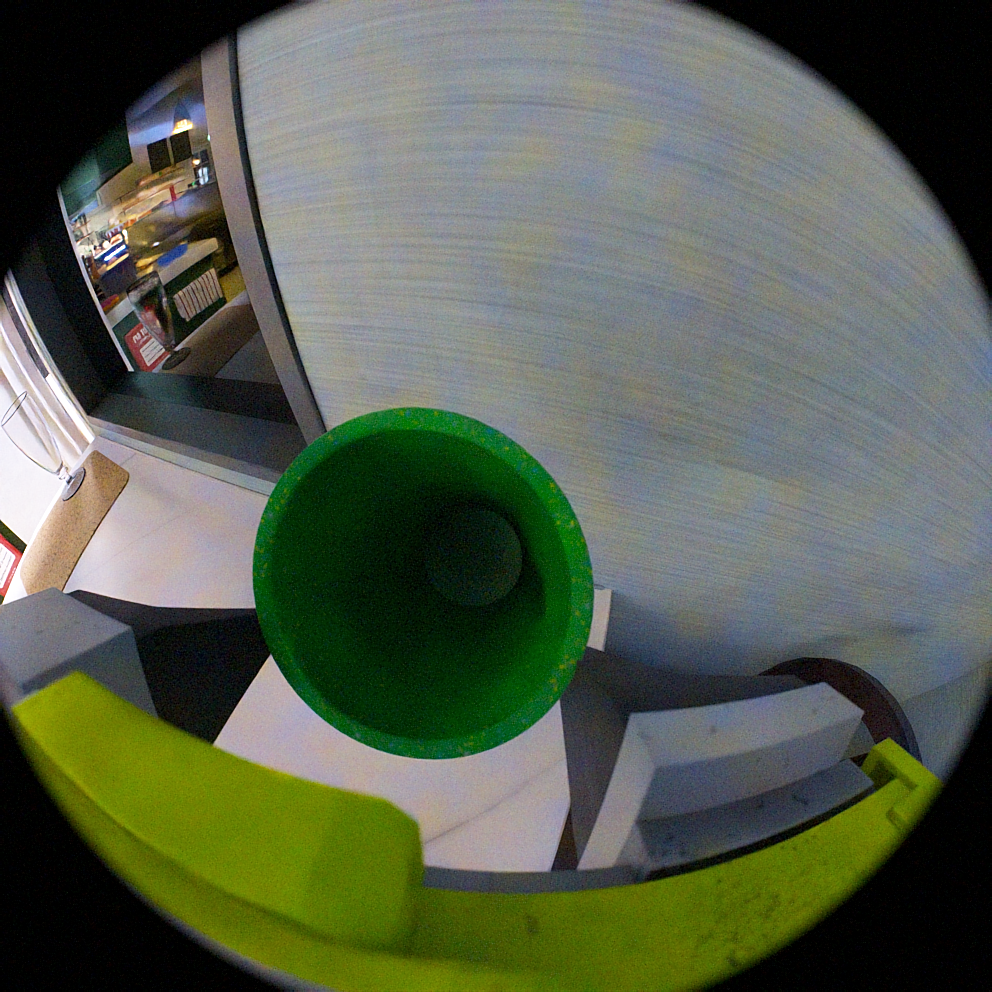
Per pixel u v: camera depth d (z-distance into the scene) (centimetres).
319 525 10.6
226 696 7.1
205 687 6.4
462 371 20.0
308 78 7.8
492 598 17.8
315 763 25.0
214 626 7.0
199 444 36.2
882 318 9.6
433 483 13.6
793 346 13.0
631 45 5.7
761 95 5.4
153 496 39.5
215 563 34.9
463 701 9.9
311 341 20.5
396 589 15.2
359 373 21.9
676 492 22.8
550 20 5.5
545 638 9.6
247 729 25.7
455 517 18.2
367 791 24.1
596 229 12.3
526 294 15.6
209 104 7.7
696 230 11.0
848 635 32.0
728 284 12.2
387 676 10.9
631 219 11.6
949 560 17.2
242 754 24.3
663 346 15.6
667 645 44.5
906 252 6.7
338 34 6.0
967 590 18.4
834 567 23.5
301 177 12.1
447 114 9.5
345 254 15.5
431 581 18.2
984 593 17.2
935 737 36.9
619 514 26.1
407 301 17.2
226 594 33.0
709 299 13.1
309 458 8.9
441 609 16.8
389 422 8.7
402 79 8.2
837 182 6.6
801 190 7.7
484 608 17.5
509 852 21.6
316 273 16.6
